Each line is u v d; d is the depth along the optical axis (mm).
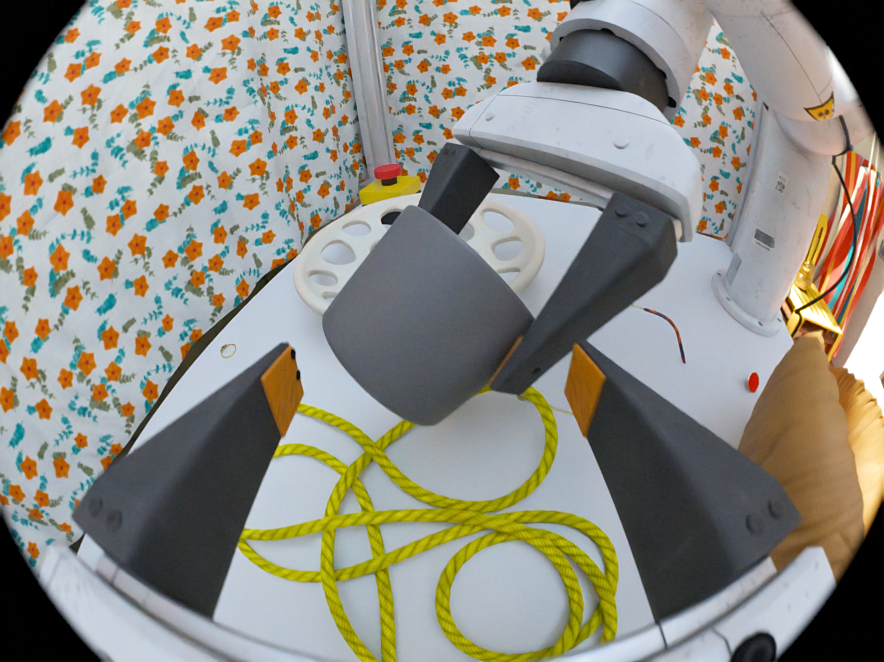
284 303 345
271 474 198
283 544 159
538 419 219
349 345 109
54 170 91
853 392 78
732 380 210
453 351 106
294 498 185
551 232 412
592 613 114
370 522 162
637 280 91
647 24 72
